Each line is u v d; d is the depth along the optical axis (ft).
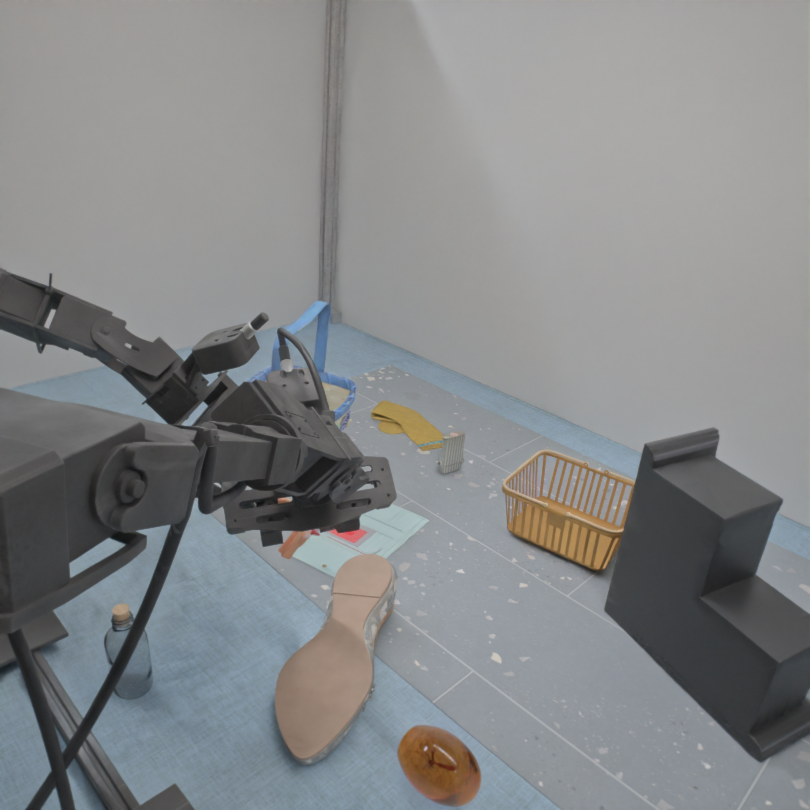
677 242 3.452
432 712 2.199
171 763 1.956
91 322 1.999
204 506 1.014
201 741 2.032
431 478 3.496
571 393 4.152
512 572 2.868
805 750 2.139
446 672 2.352
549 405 4.292
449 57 4.143
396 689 2.274
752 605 2.200
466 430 4.002
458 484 3.463
